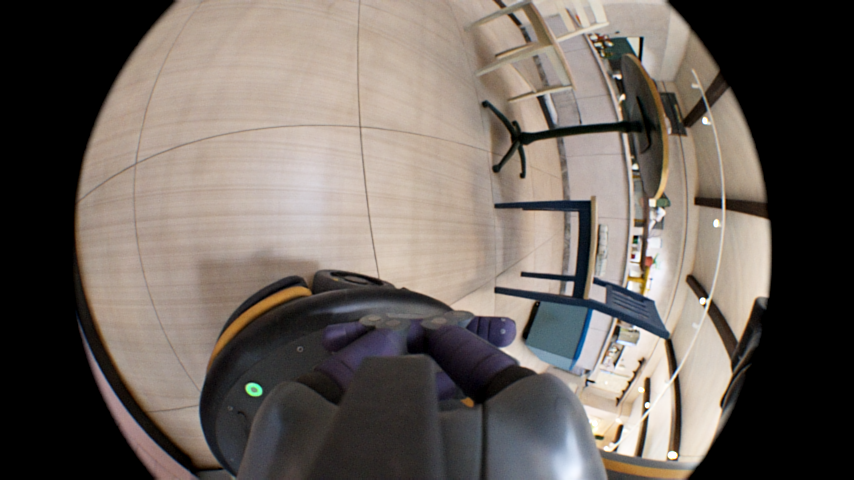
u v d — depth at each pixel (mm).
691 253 1348
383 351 82
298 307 183
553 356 1185
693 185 1073
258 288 326
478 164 759
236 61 177
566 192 1905
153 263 144
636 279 1491
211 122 198
